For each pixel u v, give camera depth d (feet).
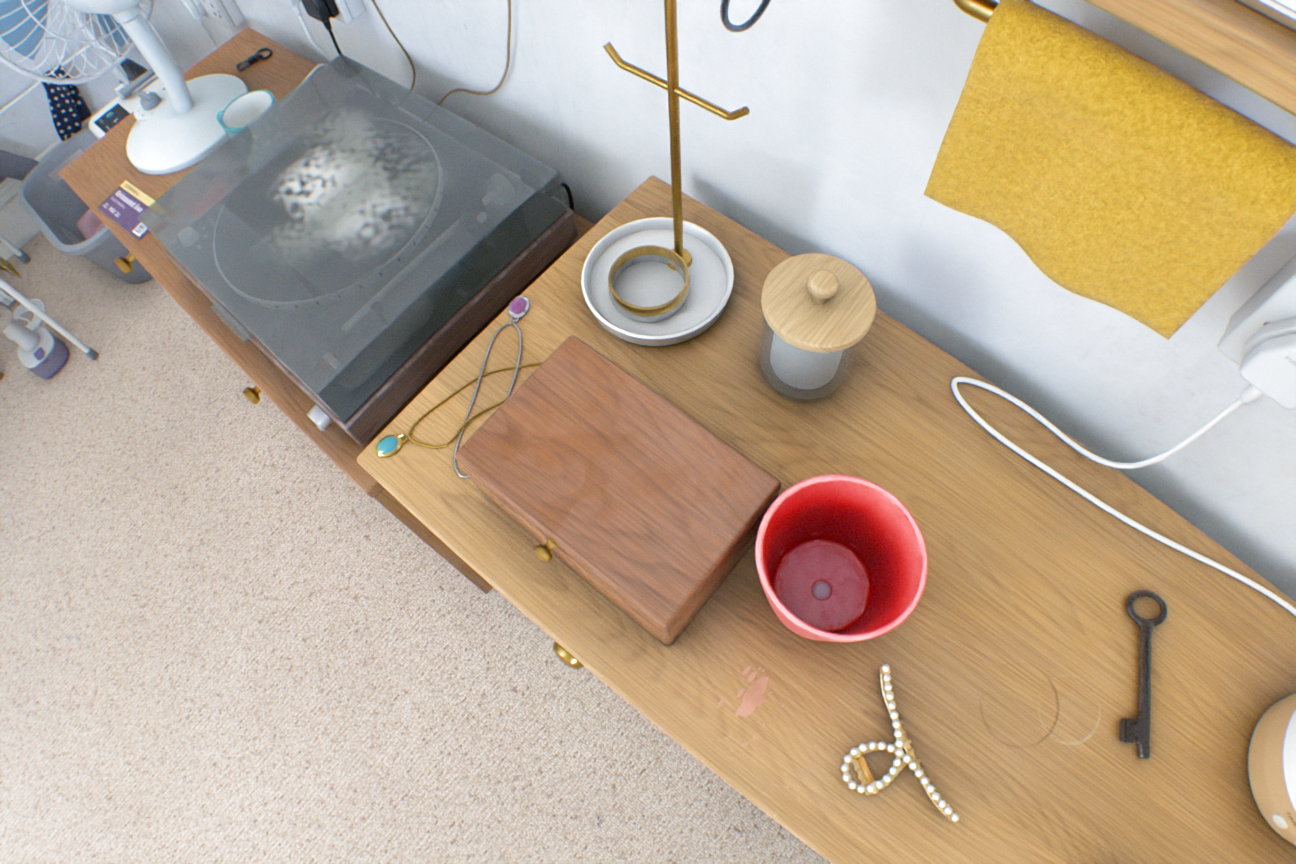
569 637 1.729
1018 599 1.729
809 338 1.679
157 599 4.374
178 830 3.788
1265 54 0.725
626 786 3.905
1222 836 1.467
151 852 3.730
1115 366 1.772
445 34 2.663
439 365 2.572
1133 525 1.781
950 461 1.881
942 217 1.818
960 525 1.810
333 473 4.707
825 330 1.687
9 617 4.327
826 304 1.716
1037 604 1.721
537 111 2.702
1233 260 1.002
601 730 4.032
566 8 2.110
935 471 1.871
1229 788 1.510
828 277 1.660
